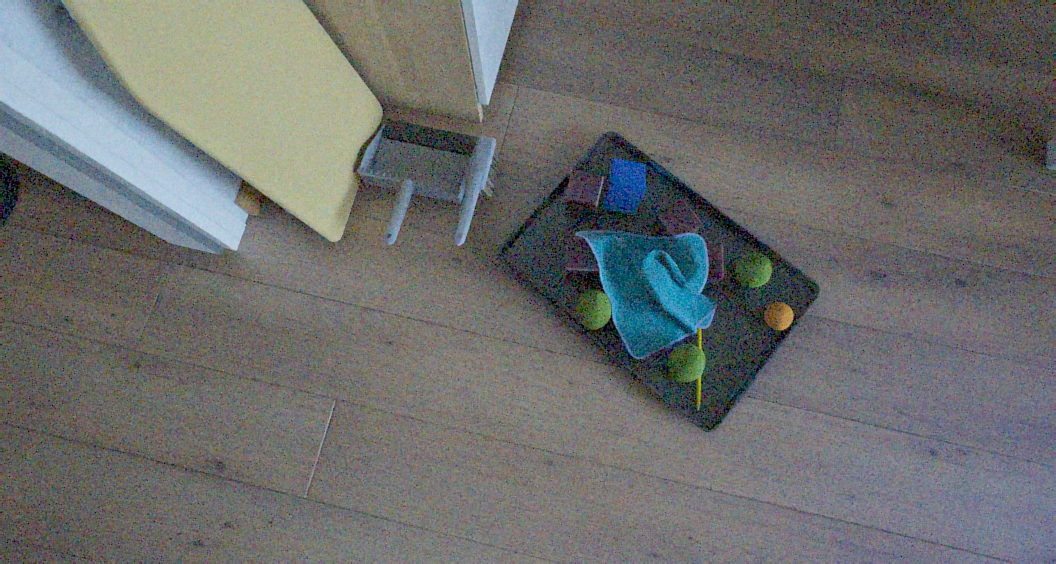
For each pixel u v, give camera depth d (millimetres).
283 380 1083
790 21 1276
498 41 1106
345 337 1103
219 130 821
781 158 1195
